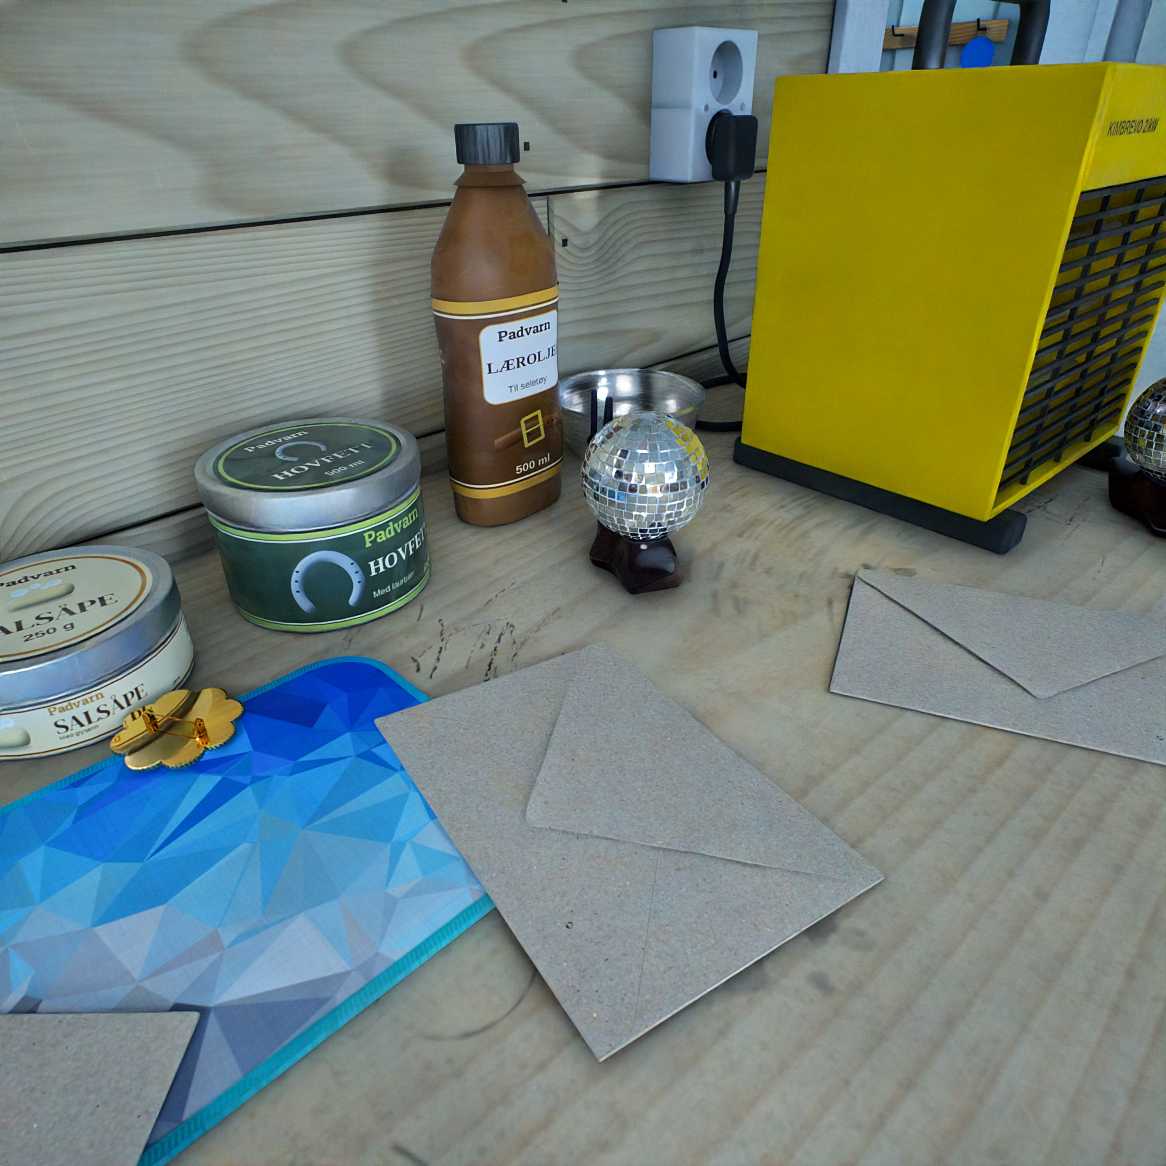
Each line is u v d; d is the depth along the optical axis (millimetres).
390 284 495
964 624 385
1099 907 254
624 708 335
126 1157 192
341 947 242
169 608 344
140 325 407
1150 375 1339
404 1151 198
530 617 403
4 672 296
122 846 277
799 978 235
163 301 410
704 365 748
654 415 391
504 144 401
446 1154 197
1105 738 318
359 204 463
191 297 419
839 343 468
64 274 377
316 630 392
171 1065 210
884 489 480
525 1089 210
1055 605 400
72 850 275
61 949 243
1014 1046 217
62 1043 216
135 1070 209
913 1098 206
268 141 418
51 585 350
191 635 394
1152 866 267
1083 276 411
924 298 422
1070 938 245
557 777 297
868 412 470
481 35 478
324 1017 223
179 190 397
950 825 284
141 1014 222
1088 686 346
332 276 468
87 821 287
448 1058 217
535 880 259
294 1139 200
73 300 383
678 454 380
